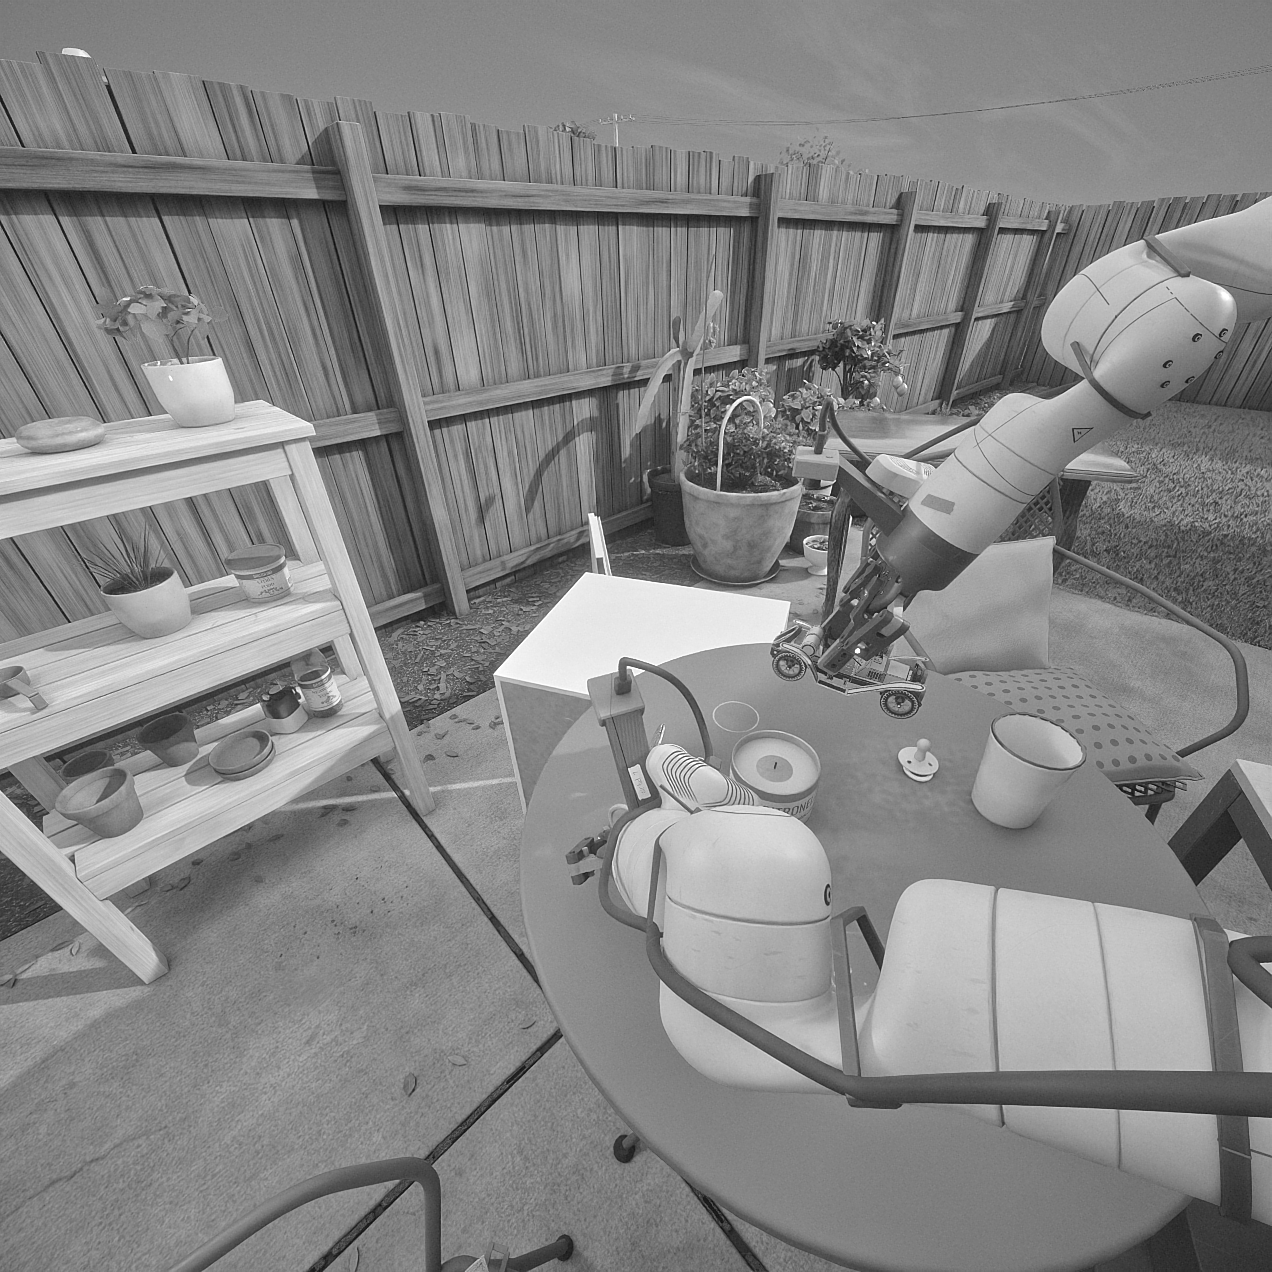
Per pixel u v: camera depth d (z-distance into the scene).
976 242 4.301
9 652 0.965
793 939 0.207
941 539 0.449
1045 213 4.989
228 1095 0.968
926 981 0.170
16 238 1.214
